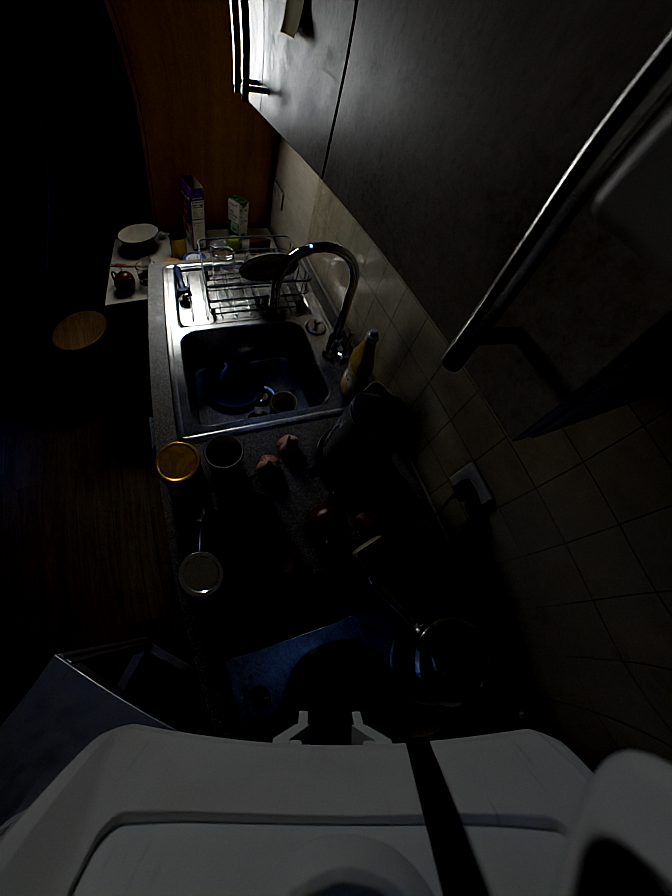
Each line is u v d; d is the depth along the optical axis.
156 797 0.077
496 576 0.596
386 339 0.815
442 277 0.204
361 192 0.266
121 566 1.295
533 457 0.481
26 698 0.479
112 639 1.132
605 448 0.367
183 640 1.207
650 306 0.099
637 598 0.338
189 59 0.904
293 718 0.453
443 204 0.185
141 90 0.926
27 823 0.069
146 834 0.071
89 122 3.286
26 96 2.627
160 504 1.481
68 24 2.770
